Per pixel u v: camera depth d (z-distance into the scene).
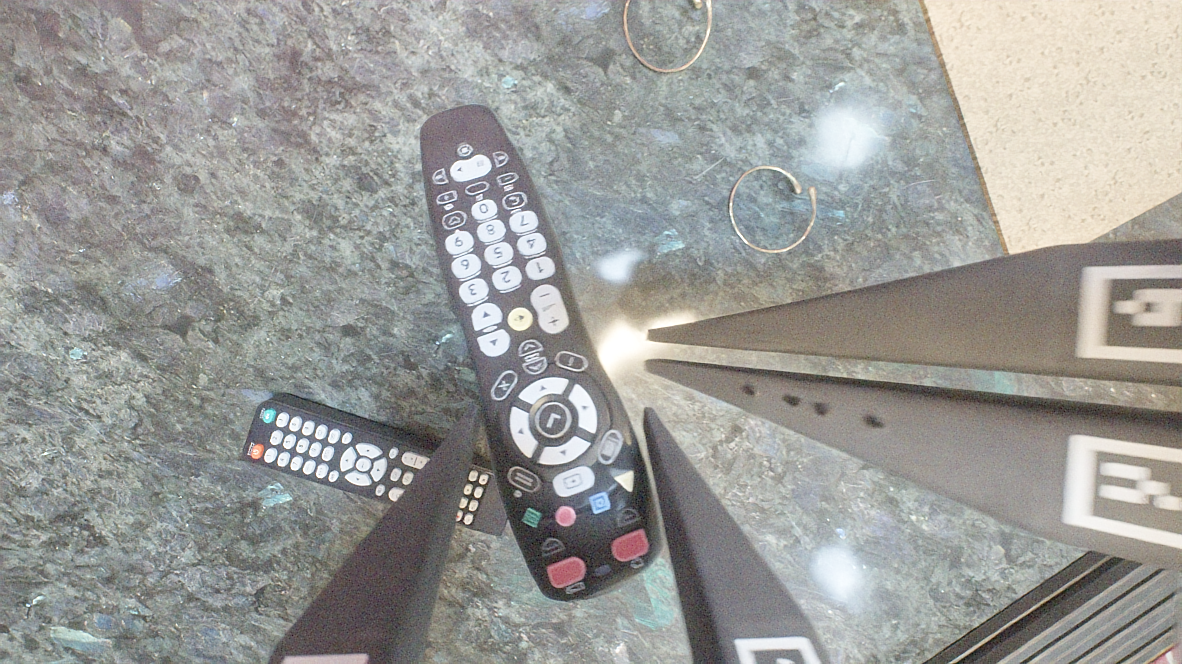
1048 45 0.319
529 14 0.285
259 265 0.288
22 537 0.293
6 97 0.262
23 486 0.290
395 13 0.278
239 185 0.281
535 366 0.161
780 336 0.102
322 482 0.288
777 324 0.103
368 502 0.314
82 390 0.286
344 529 0.315
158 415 0.293
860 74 0.312
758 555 0.105
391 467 0.292
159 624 0.310
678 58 0.298
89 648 0.307
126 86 0.268
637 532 0.142
